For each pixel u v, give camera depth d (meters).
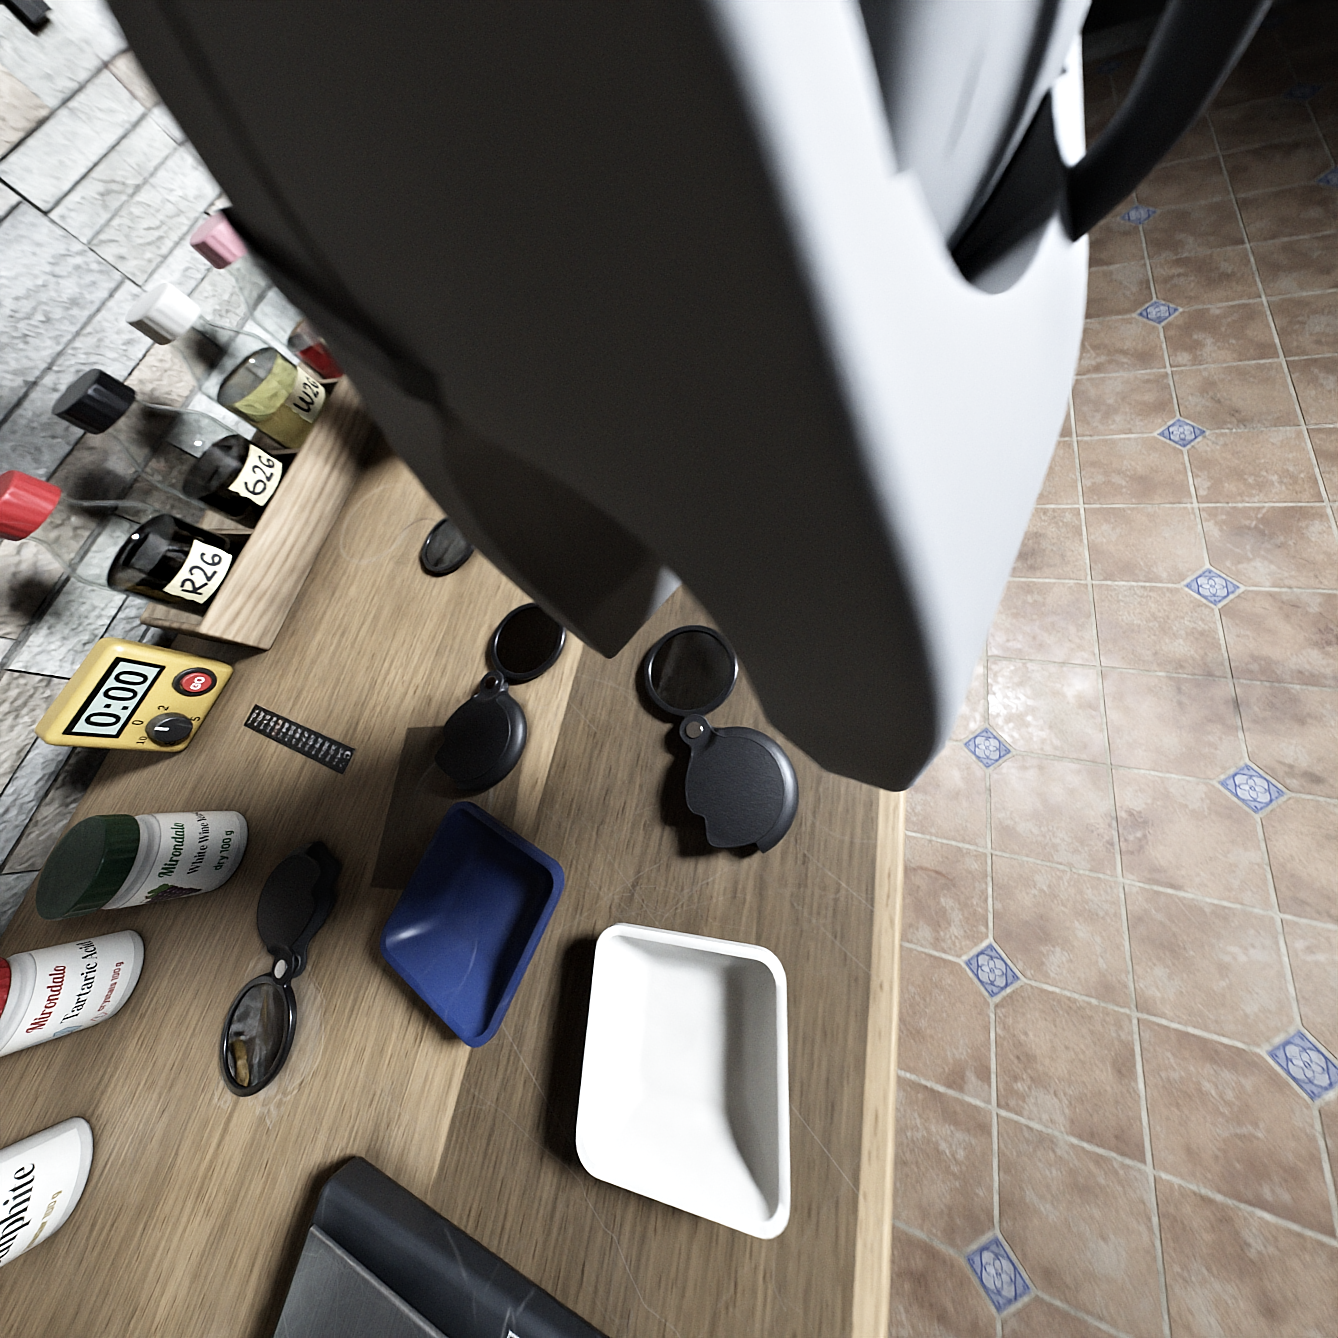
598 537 0.095
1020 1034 0.771
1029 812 0.876
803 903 0.182
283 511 0.343
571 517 0.088
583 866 0.214
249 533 0.339
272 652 0.342
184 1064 0.239
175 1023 0.250
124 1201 0.222
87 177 0.331
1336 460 0.934
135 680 0.295
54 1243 0.225
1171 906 0.772
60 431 0.330
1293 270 1.103
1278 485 0.949
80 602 0.346
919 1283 0.706
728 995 0.178
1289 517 0.923
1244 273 1.137
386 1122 0.199
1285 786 0.783
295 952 0.241
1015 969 0.803
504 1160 0.181
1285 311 1.073
